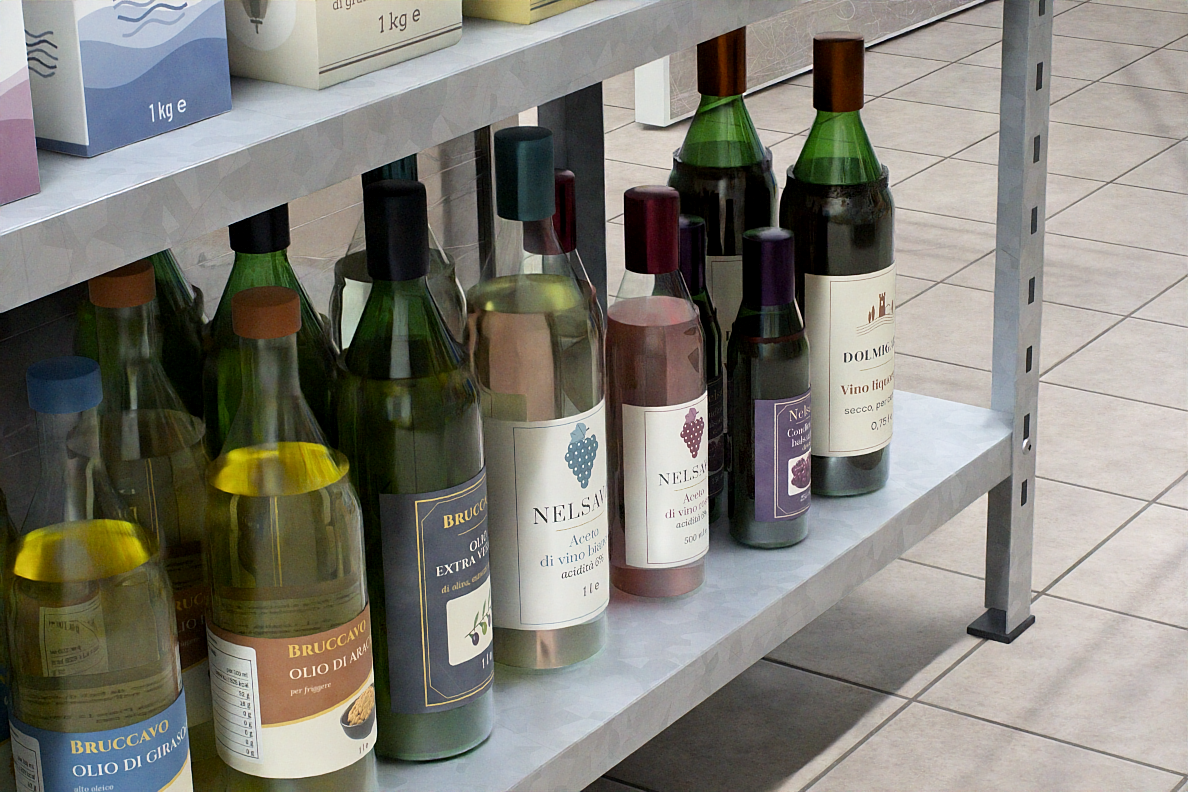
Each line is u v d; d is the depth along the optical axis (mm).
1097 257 2721
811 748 1774
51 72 1124
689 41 1418
